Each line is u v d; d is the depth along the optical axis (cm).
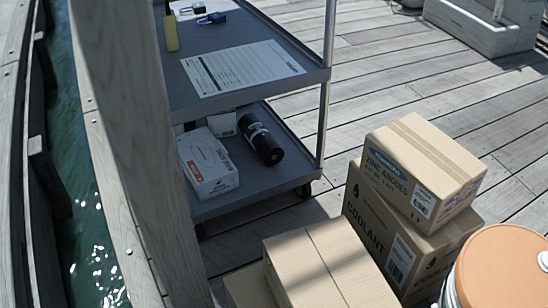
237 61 108.4
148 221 64.1
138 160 55.8
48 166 167.7
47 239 148.4
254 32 121.6
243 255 124.0
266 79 101.5
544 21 270.7
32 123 186.3
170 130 55.4
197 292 83.6
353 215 115.4
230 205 117.1
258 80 101.2
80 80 185.4
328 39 96.3
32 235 128.7
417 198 87.9
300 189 135.9
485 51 217.3
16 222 120.3
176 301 82.3
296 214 135.6
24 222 131.1
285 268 76.8
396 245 97.3
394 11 258.8
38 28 285.0
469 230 90.9
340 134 165.2
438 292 112.8
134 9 42.1
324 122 114.0
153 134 54.3
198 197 119.7
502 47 215.3
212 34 121.2
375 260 110.1
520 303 69.6
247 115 137.5
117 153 53.3
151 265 120.7
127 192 58.5
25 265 117.9
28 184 145.8
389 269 103.8
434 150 91.6
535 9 208.0
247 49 113.3
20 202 134.2
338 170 150.2
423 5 263.7
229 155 133.7
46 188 173.5
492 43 210.2
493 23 210.1
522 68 213.2
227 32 122.0
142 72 47.8
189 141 128.0
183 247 72.2
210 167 119.6
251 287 88.2
